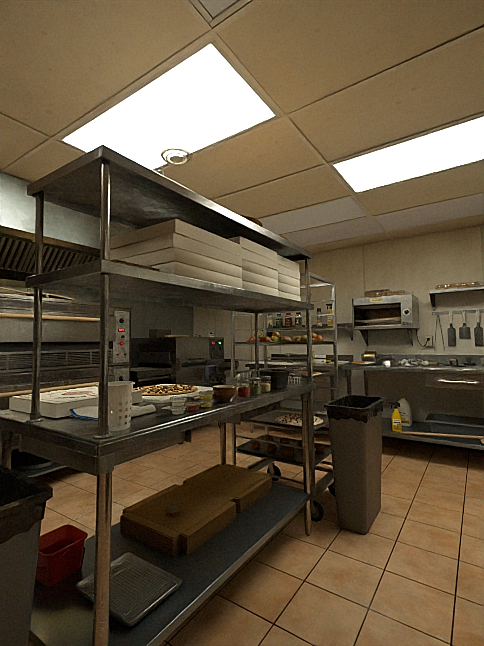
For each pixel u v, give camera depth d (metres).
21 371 2.601
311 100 1.745
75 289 1.349
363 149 2.207
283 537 2.073
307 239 4.114
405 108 1.837
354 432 2.106
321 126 1.967
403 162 2.374
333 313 2.697
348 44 1.429
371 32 1.378
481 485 2.799
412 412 3.985
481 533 2.115
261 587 1.662
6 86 1.648
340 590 1.639
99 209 1.426
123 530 1.688
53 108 1.792
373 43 1.428
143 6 1.262
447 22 1.348
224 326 5.590
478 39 1.438
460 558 1.877
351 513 2.121
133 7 1.266
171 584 1.319
